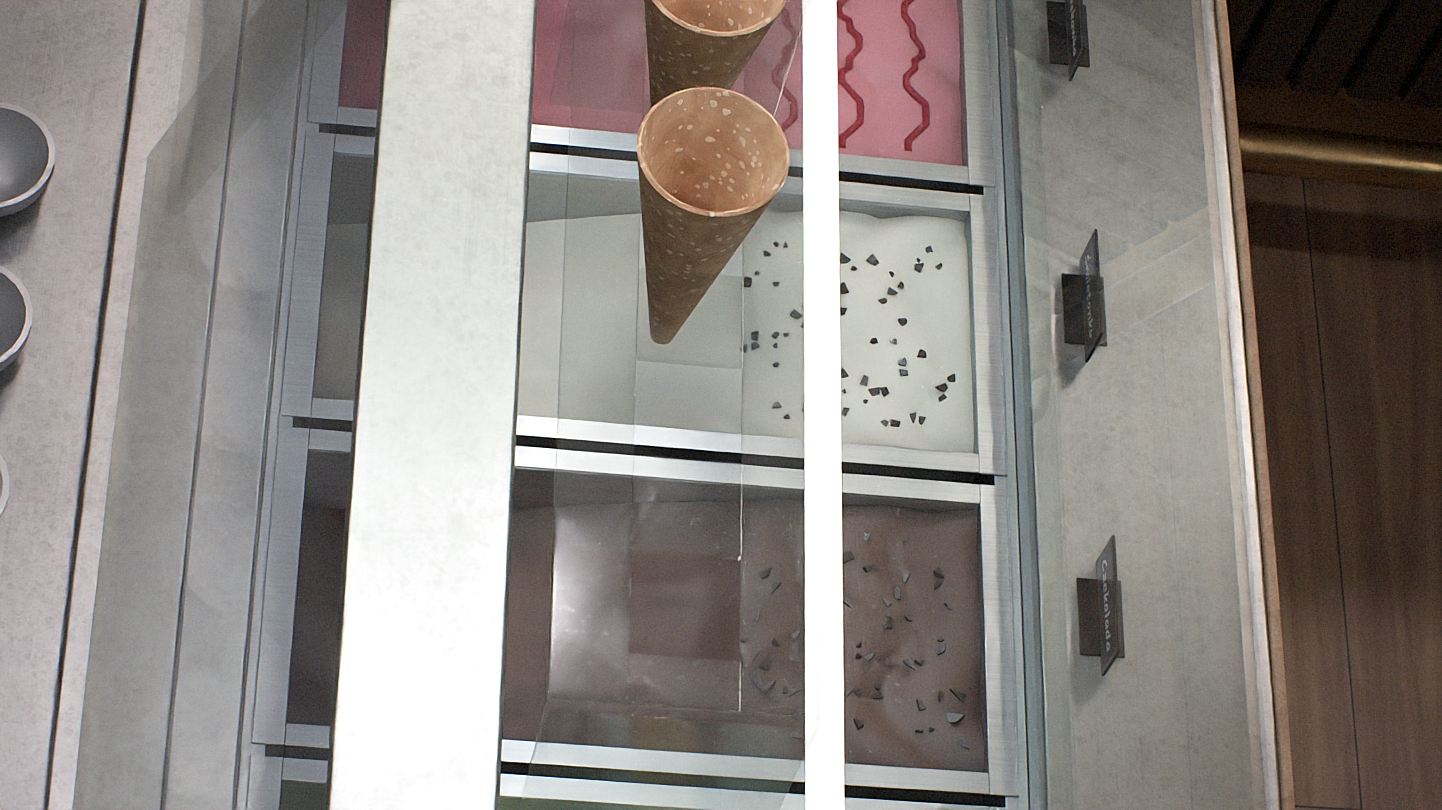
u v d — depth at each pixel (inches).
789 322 60.59
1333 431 98.12
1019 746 56.59
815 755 38.66
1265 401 98.24
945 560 58.46
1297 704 93.21
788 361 60.16
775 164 36.52
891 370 60.32
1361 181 93.34
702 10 38.94
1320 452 97.66
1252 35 96.74
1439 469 98.10
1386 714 93.54
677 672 57.25
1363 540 96.37
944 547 58.58
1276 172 92.97
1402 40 96.15
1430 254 102.12
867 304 61.00
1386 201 102.86
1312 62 97.32
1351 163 92.81
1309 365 99.18
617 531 58.86
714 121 36.94
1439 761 93.06
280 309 58.43
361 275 62.30
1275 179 102.52
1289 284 100.57
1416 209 102.92
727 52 37.40
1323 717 93.14
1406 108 100.35
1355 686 93.83
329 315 61.86
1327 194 102.58
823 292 41.94
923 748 56.78
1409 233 102.39
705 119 36.91
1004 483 59.19
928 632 57.82
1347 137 92.99
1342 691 93.68
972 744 56.70
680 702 57.03
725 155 37.32
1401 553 96.37
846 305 61.00
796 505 58.71
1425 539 96.76
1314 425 98.11
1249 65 97.53
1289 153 92.51
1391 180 93.27
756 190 37.08
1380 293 101.01
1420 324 100.69
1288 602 94.86
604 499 58.78
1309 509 96.58
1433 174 93.21
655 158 36.96
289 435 57.10
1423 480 97.80
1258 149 92.37
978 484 59.00
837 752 38.73
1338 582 95.49
